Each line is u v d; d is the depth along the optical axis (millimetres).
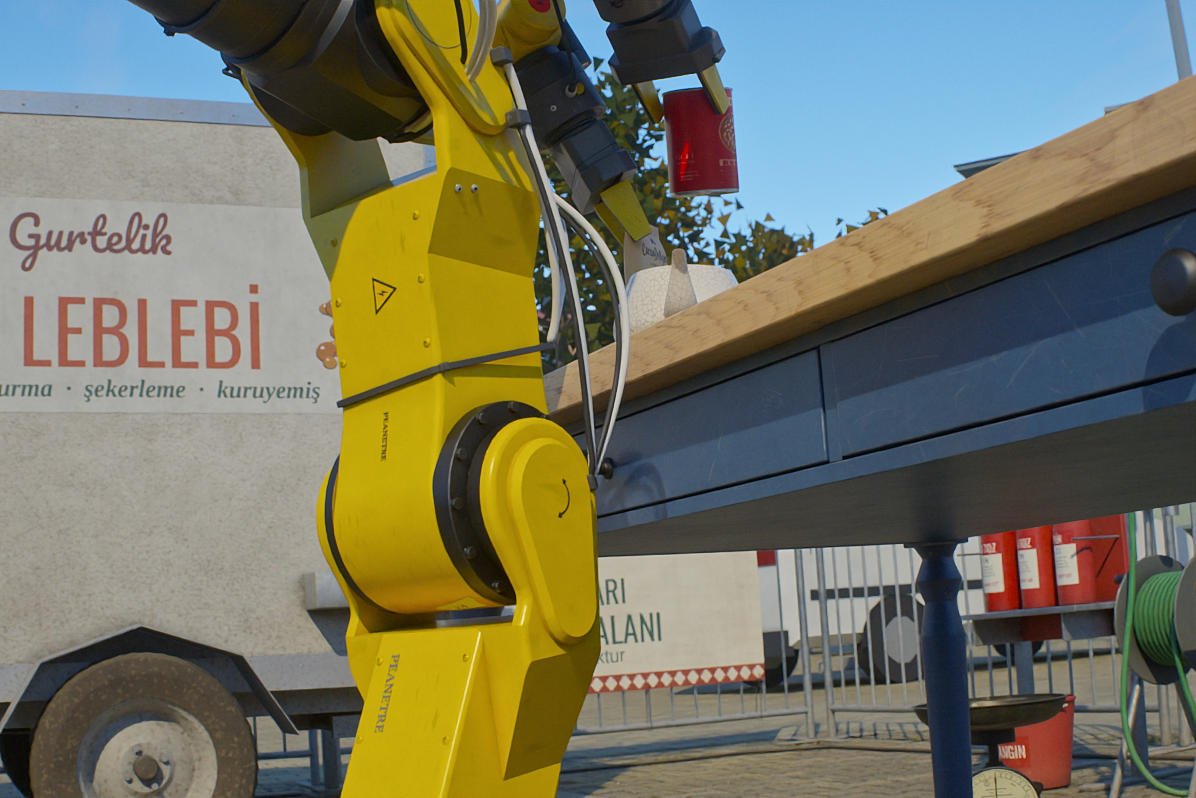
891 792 4468
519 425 1037
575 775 5869
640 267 1538
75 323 3681
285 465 3858
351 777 1044
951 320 931
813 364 1073
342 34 1009
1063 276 838
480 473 1016
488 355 1070
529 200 1101
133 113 3821
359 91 1045
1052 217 802
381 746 1040
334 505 1082
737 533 1526
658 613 6561
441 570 1029
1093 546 4266
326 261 1111
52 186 3705
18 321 3619
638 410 1327
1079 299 826
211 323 3831
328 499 1085
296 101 1062
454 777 993
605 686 6407
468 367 1060
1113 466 1084
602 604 6463
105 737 3460
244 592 3760
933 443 951
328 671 3816
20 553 3537
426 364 1043
